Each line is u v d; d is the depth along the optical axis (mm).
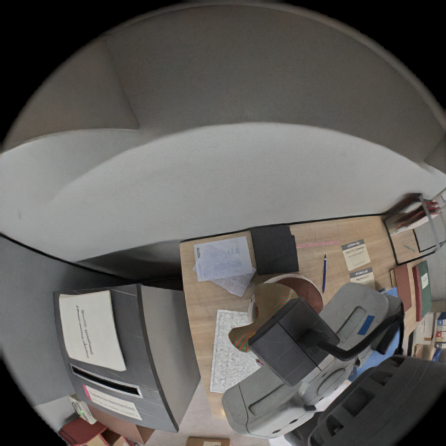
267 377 122
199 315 479
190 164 246
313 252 529
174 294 600
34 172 91
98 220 316
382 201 461
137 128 136
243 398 111
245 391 118
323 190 380
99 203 262
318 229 553
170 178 267
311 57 65
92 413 448
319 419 53
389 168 258
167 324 466
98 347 272
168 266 905
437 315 550
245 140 214
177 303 610
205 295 497
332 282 498
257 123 182
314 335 64
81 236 353
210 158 242
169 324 481
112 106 76
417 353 709
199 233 539
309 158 261
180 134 181
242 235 549
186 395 395
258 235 543
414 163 201
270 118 174
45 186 136
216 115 162
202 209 398
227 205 401
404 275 454
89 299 308
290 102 144
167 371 354
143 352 293
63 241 335
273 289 324
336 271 508
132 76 71
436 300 712
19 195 91
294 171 300
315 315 79
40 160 85
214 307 486
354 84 83
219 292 499
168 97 118
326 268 508
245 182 322
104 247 473
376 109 110
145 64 62
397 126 120
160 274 1096
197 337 459
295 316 80
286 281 393
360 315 110
